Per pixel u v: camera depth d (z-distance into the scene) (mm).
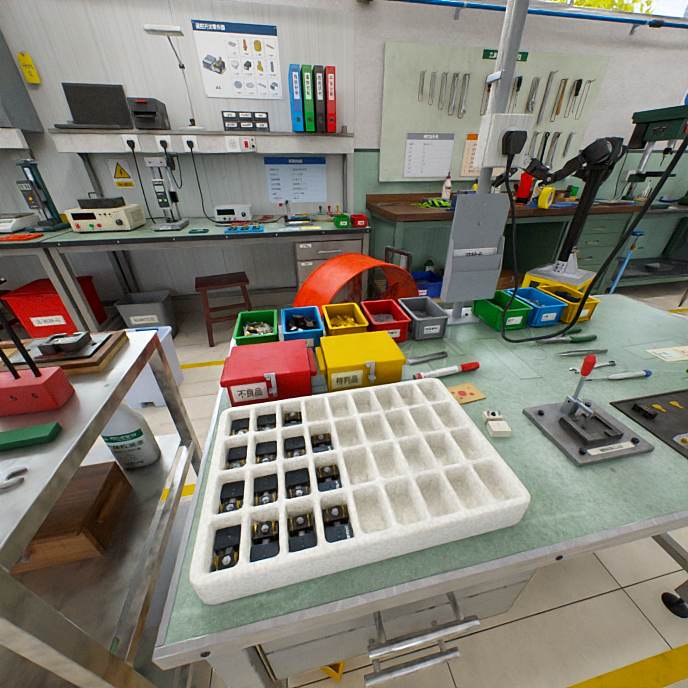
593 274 1989
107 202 1690
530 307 724
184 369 1876
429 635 347
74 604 495
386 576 301
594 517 351
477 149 587
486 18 2011
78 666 358
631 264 3044
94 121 1836
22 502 319
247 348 556
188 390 1700
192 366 1903
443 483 346
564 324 775
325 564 288
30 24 1630
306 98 1776
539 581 913
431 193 2499
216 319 2047
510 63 533
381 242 2645
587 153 1599
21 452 374
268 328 692
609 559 964
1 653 445
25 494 326
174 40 1769
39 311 1792
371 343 569
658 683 733
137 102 1675
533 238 2470
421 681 738
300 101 1777
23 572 534
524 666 759
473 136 2326
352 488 336
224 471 355
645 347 676
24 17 1614
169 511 631
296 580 291
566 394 539
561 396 534
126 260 2255
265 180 2225
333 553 281
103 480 584
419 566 309
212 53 1826
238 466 377
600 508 360
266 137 1883
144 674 628
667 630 816
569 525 343
